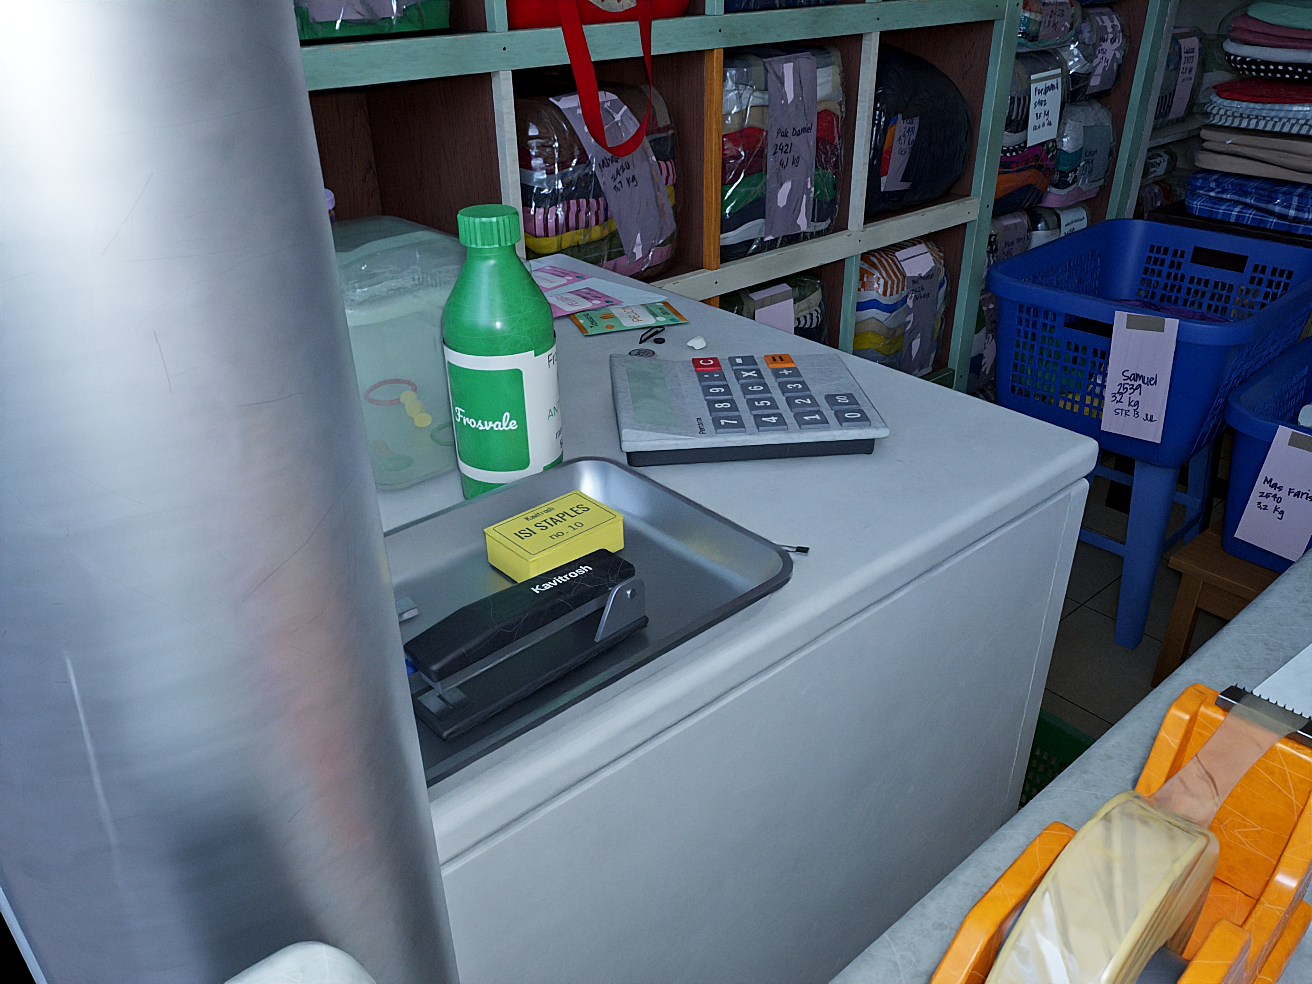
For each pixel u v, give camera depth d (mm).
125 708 183
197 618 182
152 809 195
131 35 144
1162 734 360
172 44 149
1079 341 1735
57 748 185
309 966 180
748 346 918
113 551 170
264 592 190
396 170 1412
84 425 159
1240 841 365
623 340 936
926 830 793
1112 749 462
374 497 229
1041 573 756
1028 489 690
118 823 195
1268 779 349
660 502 622
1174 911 265
